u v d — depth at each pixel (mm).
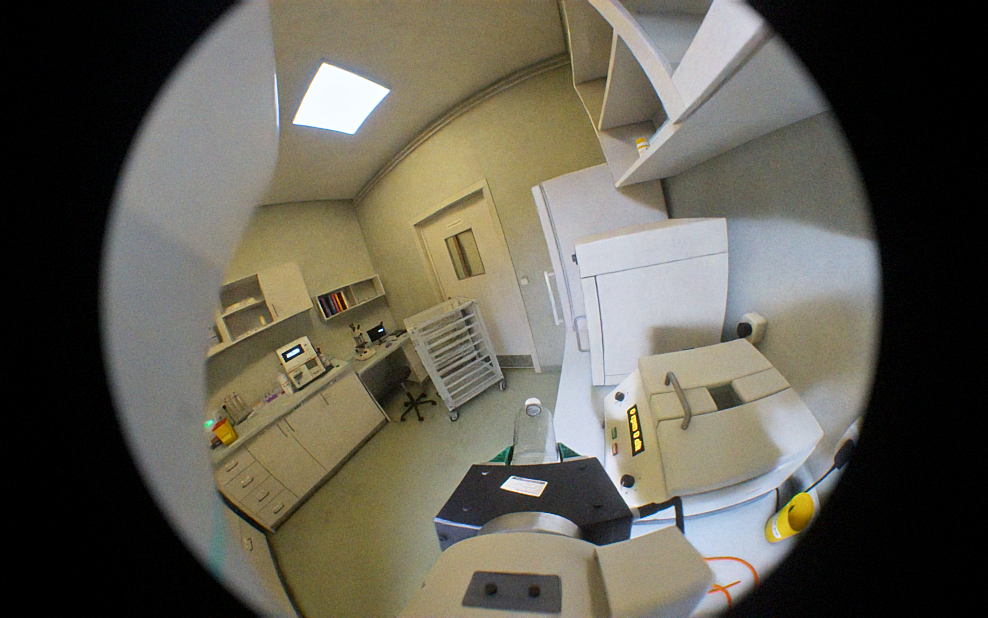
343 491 939
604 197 735
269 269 1180
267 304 1155
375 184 2053
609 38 229
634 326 453
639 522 151
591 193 754
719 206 313
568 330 1053
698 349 275
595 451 368
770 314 181
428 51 642
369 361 1845
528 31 576
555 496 94
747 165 152
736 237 276
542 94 1035
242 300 1032
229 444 419
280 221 1417
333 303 1910
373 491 975
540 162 1293
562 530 54
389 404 2169
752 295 246
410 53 614
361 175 1875
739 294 301
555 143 1185
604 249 425
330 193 1873
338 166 1481
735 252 294
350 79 601
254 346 1097
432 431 1597
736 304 318
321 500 801
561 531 54
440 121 1405
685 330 385
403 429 1684
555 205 845
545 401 1604
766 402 93
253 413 807
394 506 857
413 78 848
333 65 431
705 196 363
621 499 71
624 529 51
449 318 2335
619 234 439
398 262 2343
